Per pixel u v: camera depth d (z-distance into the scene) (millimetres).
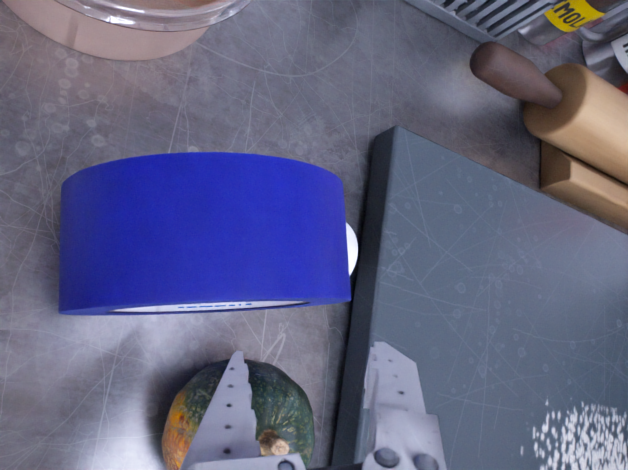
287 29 337
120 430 249
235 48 315
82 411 242
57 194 252
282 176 181
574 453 369
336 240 199
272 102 322
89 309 181
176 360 267
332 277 192
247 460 132
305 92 336
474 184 363
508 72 360
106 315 244
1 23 252
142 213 169
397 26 387
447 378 322
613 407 400
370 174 347
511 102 439
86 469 239
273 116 321
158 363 263
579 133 388
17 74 252
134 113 278
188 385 244
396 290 313
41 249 245
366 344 301
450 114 399
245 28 321
